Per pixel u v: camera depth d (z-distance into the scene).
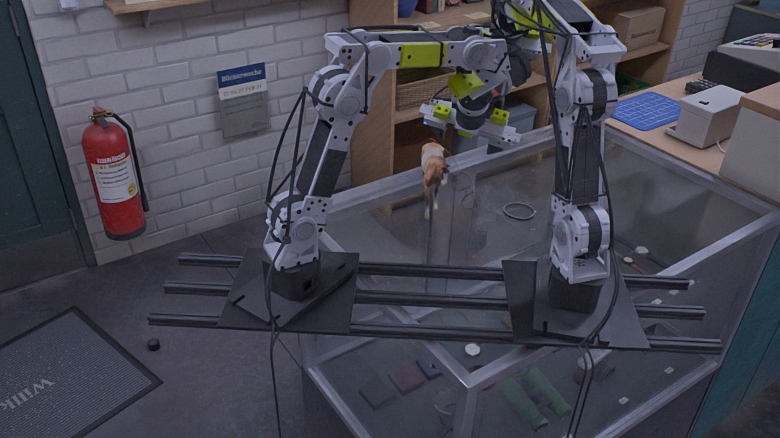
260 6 2.604
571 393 1.686
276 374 2.266
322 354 1.775
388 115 2.812
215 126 2.745
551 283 1.132
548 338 1.096
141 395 2.172
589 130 0.983
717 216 1.673
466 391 1.054
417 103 2.978
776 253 1.597
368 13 2.701
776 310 1.847
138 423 2.081
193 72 2.578
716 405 1.965
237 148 2.857
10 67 2.215
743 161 1.563
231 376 2.255
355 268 1.245
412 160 3.216
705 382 1.796
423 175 1.549
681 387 1.693
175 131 2.653
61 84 2.322
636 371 1.754
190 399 2.167
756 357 1.969
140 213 2.567
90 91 2.387
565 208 1.074
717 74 2.109
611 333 1.108
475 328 1.121
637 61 3.965
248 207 3.043
